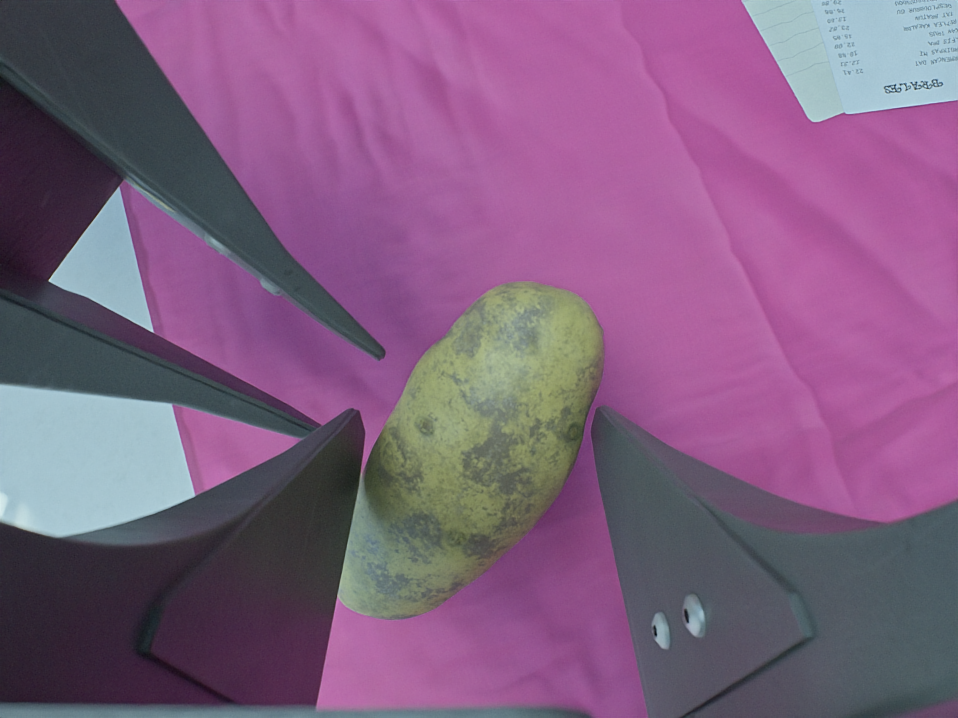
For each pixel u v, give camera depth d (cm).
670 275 21.8
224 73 24.3
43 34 7.8
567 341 13.0
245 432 21.6
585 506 19.9
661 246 22.0
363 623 20.2
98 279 23.0
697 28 23.6
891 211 21.9
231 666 7.6
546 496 14.0
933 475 20.1
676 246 22.0
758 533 7.0
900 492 20.1
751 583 7.0
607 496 13.9
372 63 24.0
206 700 7.2
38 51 7.9
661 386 21.1
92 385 10.2
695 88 23.1
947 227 21.6
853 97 22.6
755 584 6.9
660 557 10.3
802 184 22.2
